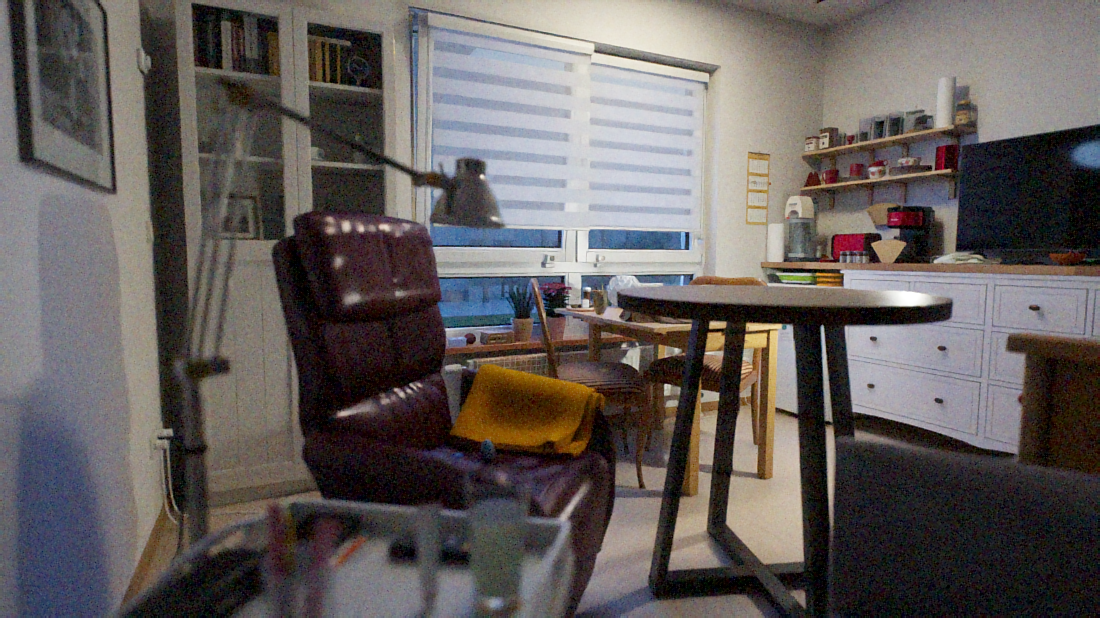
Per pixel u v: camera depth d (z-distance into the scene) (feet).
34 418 3.503
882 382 10.510
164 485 6.885
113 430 5.206
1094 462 3.554
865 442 3.090
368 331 4.977
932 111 11.293
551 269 11.145
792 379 11.991
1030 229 9.492
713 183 12.407
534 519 2.770
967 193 10.327
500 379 6.023
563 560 2.529
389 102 8.214
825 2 11.742
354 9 8.887
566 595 2.547
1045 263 9.731
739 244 12.677
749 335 8.399
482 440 5.535
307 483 8.251
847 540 3.060
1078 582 2.367
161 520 6.947
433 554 2.235
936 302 4.599
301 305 4.379
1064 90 9.424
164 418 7.640
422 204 9.771
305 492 8.186
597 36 10.758
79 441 4.292
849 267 11.001
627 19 11.011
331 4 8.741
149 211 7.155
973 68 10.618
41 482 3.572
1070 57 9.340
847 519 3.062
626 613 5.446
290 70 7.633
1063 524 2.478
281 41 7.561
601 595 5.733
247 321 7.661
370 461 3.933
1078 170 8.907
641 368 11.383
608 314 9.219
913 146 11.646
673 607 5.542
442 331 6.069
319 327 4.412
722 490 6.868
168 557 6.417
